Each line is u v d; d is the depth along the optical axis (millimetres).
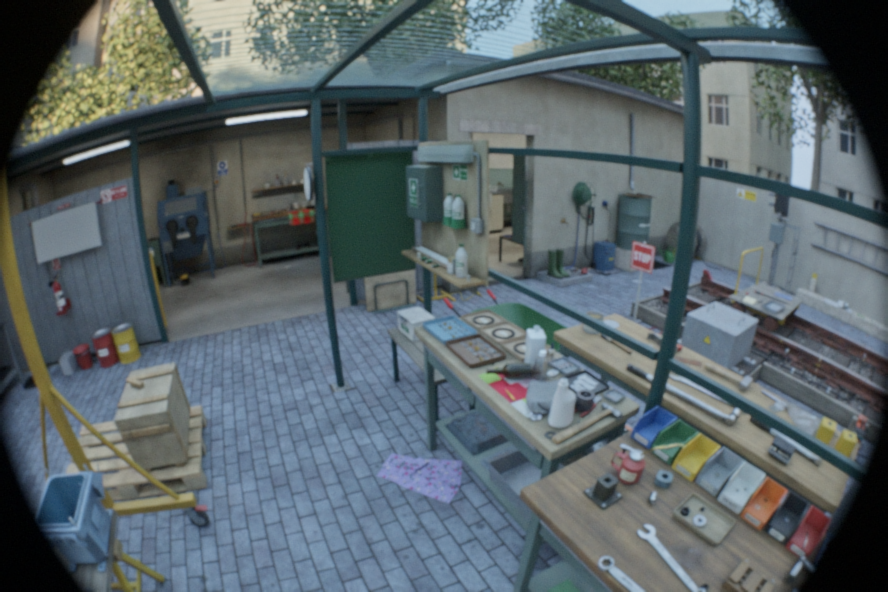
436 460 2489
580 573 1009
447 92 2926
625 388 1842
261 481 2233
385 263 3198
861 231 3669
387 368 3594
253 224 6976
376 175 2929
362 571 1683
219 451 2453
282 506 2059
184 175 6043
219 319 4649
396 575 1670
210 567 1552
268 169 6768
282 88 3329
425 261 2792
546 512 1086
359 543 1855
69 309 3260
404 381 3394
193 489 2061
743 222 6001
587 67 1684
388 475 2358
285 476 2299
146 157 5523
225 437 2603
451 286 5313
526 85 4818
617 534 965
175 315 4788
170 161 5820
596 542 952
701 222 6916
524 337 2124
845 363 2694
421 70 4692
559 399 1393
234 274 6478
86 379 3113
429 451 2578
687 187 1159
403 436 2724
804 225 4774
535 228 5629
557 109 5151
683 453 1189
